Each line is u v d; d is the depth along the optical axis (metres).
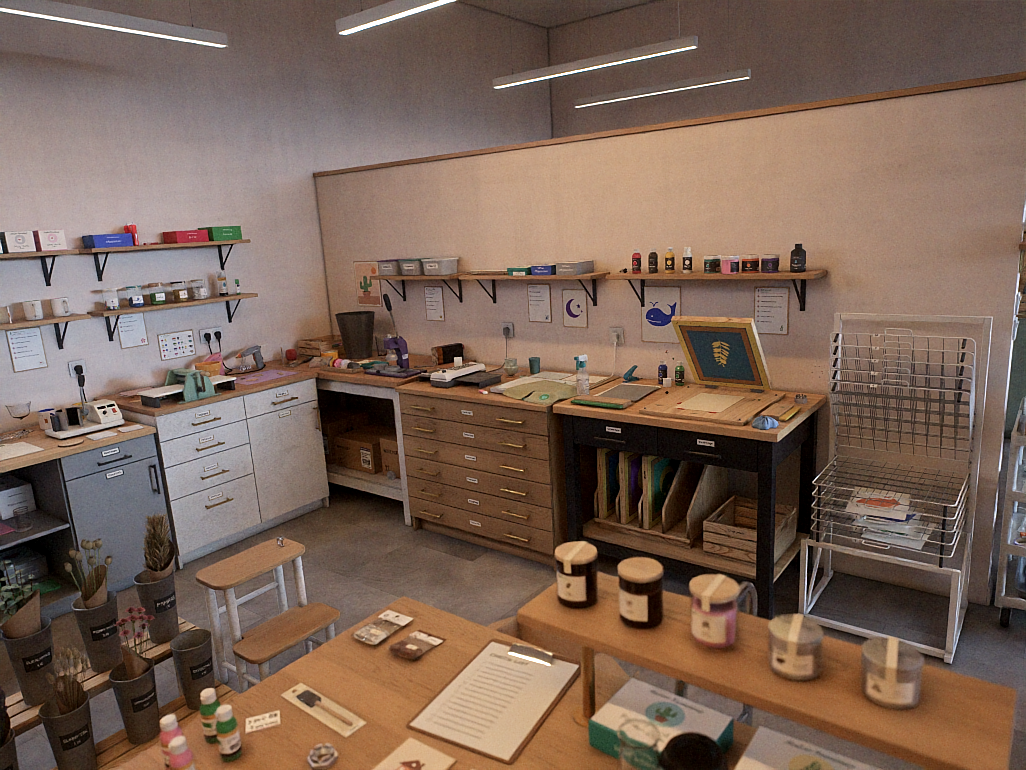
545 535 3.552
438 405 3.816
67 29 3.805
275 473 4.261
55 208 3.836
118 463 3.539
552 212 3.970
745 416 2.945
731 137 3.302
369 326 4.788
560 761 1.233
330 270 5.217
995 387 2.882
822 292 3.204
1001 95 2.676
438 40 5.945
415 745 1.287
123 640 3.201
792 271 3.149
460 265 4.455
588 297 3.945
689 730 1.217
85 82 3.896
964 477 3.017
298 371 4.494
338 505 4.641
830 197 3.103
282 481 4.305
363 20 3.357
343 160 5.295
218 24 4.453
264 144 4.775
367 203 4.838
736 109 6.174
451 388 3.859
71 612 3.475
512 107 6.782
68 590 3.488
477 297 4.427
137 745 2.322
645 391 3.502
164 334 4.357
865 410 3.199
